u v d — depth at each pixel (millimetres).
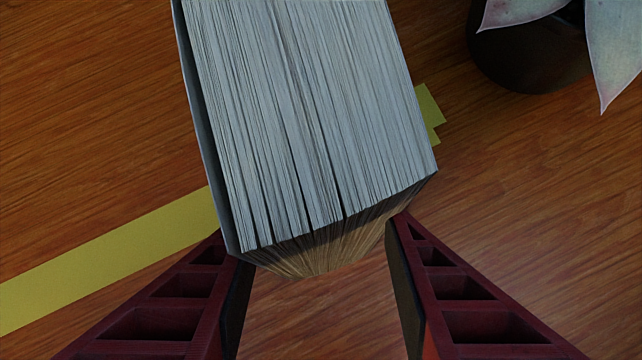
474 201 268
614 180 269
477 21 255
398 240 118
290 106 95
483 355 78
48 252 266
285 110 95
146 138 279
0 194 273
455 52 288
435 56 288
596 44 169
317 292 259
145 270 263
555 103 280
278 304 258
